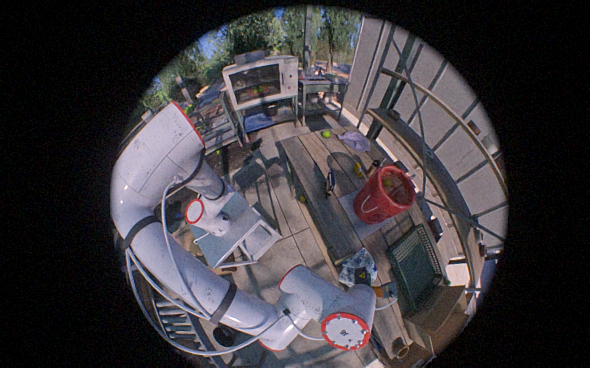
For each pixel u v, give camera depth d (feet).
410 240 1.872
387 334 1.191
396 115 2.334
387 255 1.731
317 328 3.184
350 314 0.431
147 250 0.260
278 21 3.848
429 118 3.444
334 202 2.078
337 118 7.596
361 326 0.383
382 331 1.229
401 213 2.073
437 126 3.280
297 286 0.642
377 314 1.374
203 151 0.661
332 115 7.724
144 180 0.280
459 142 2.618
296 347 2.786
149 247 0.273
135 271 1.971
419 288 1.491
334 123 7.289
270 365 2.268
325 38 7.357
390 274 1.642
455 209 1.534
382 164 2.506
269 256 4.164
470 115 1.610
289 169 3.381
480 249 1.155
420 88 1.082
